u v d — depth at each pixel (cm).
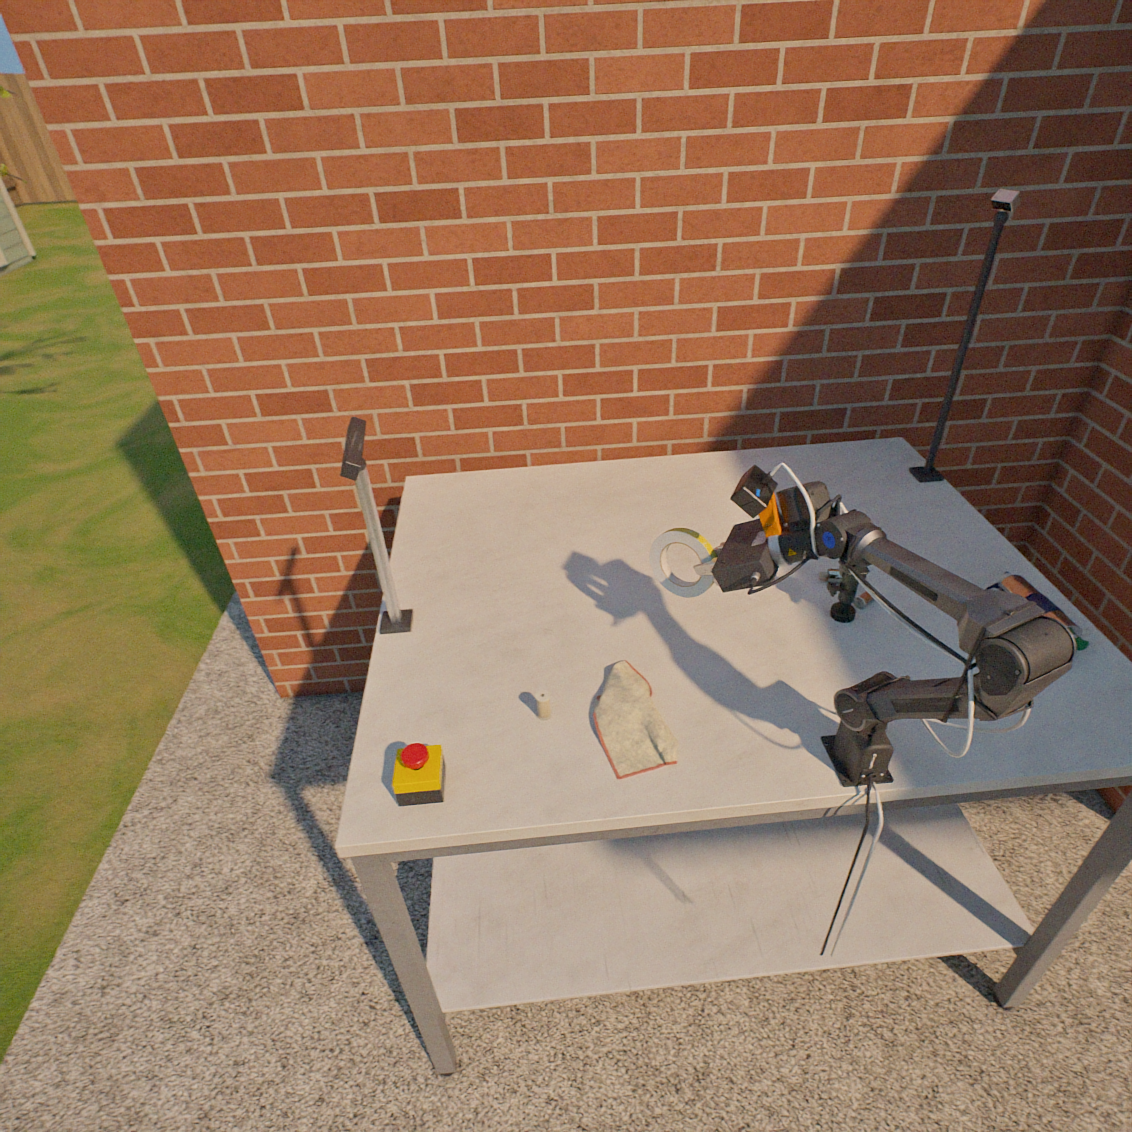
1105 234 176.3
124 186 156.5
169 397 185.2
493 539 163.9
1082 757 109.9
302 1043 165.3
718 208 167.1
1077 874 136.1
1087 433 202.8
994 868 167.8
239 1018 170.1
